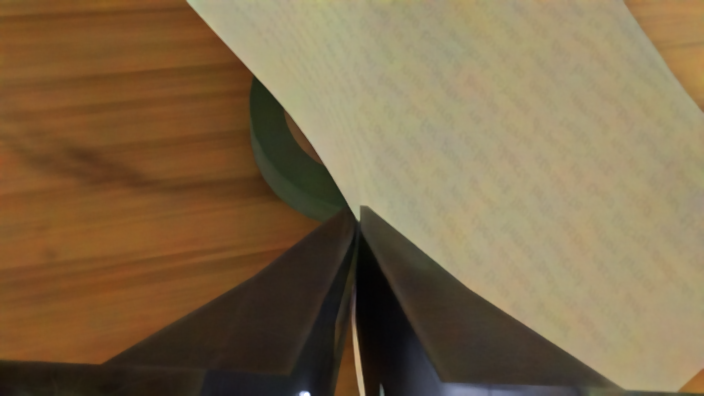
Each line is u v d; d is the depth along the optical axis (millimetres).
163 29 172
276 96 77
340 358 85
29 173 151
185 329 51
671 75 169
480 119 156
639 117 161
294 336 51
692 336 158
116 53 167
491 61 160
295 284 63
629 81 162
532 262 155
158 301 146
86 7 170
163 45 170
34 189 150
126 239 150
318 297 60
